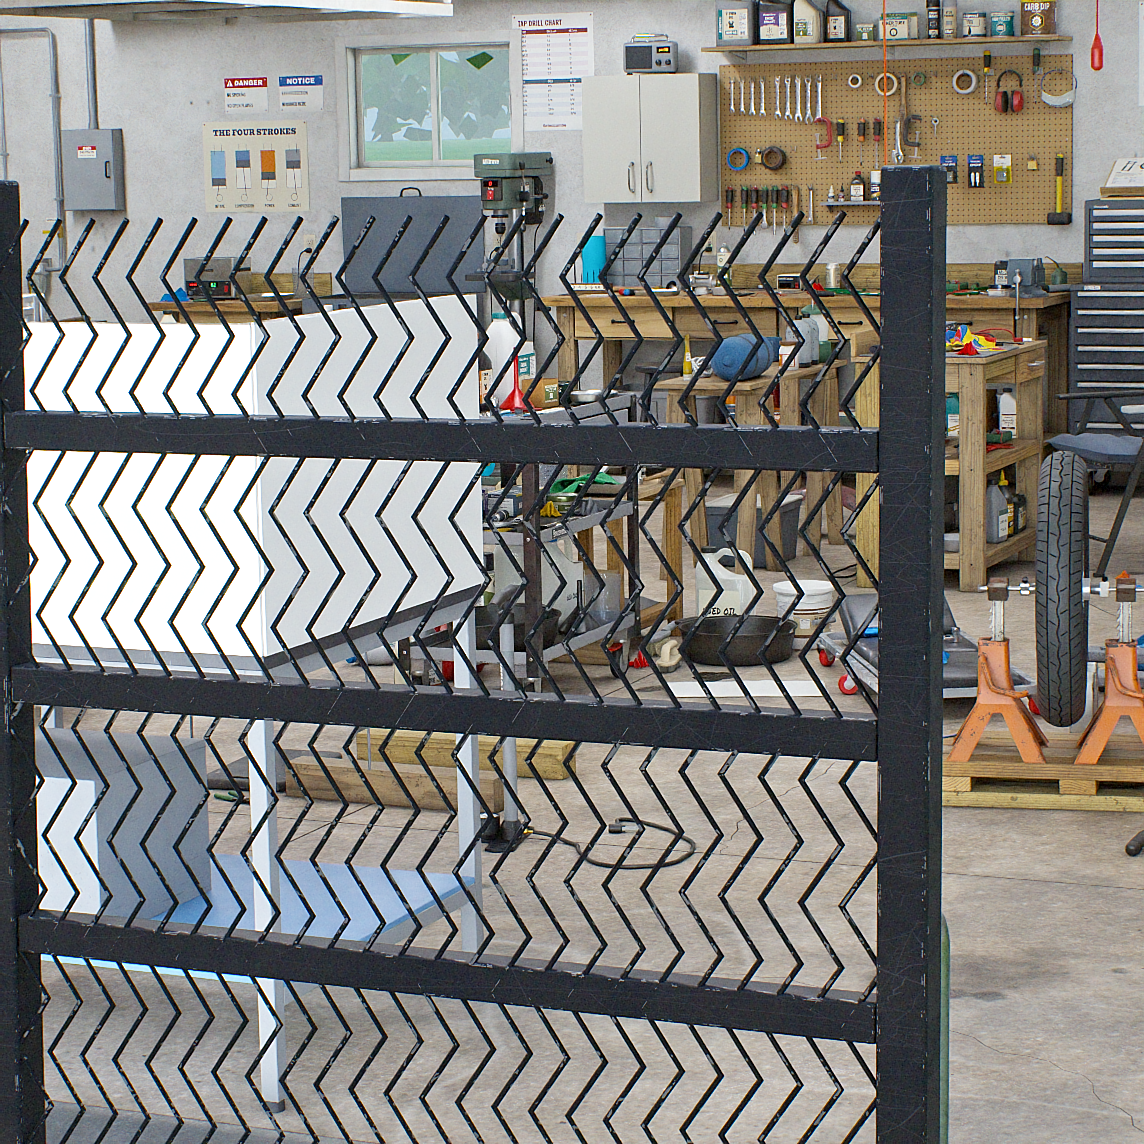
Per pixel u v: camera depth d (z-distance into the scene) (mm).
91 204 15489
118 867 5437
